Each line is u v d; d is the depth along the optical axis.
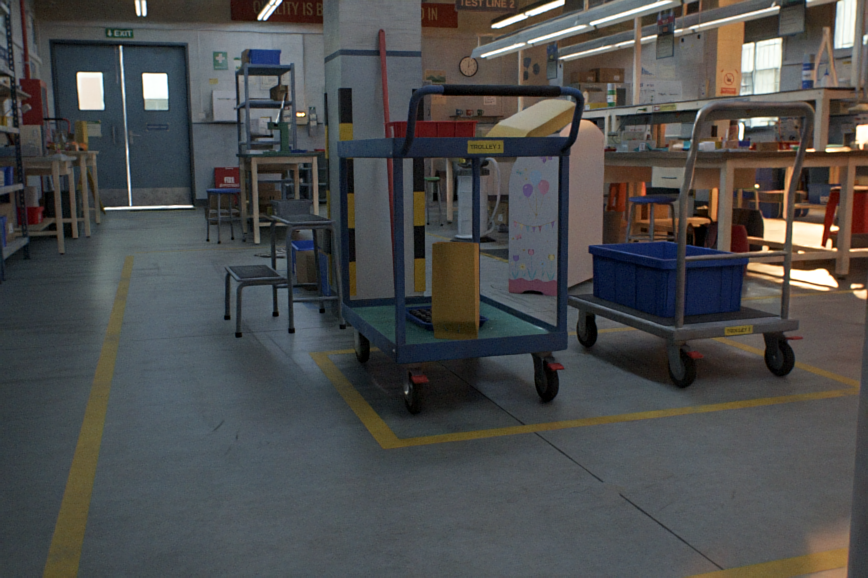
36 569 1.623
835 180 11.042
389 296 3.880
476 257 2.614
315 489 1.994
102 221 9.971
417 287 3.908
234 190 7.415
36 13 11.459
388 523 1.808
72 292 4.872
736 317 2.945
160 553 1.683
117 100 12.050
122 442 2.332
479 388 2.826
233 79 12.334
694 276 2.970
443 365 3.133
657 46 6.745
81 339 3.634
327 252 4.375
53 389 2.865
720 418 2.488
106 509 1.894
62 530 1.789
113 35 11.755
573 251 4.751
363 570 1.607
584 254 4.922
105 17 11.717
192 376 3.014
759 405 2.608
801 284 4.897
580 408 2.597
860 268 5.424
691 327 2.803
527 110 2.805
